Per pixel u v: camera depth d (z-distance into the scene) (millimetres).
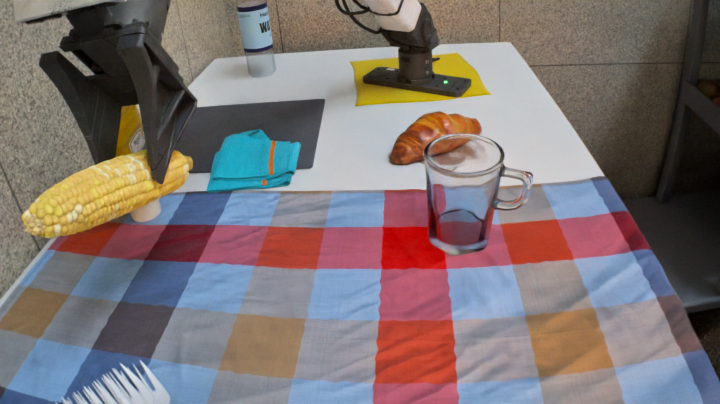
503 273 435
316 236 531
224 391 356
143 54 335
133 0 388
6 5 527
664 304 347
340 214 561
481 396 320
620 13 1136
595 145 1318
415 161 642
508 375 331
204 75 1089
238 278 482
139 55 336
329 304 436
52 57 347
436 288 433
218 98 948
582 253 436
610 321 352
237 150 679
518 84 836
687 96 1093
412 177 614
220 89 992
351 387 348
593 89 1245
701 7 992
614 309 362
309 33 1320
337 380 356
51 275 506
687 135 1243
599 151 1324
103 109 403
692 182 1307
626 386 291
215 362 385
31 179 570
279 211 582
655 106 1227
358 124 771
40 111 594
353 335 397
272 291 459
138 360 390
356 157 678
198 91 999
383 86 897
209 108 896
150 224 585
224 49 1315
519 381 323
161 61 358
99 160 387
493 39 1239
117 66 374
